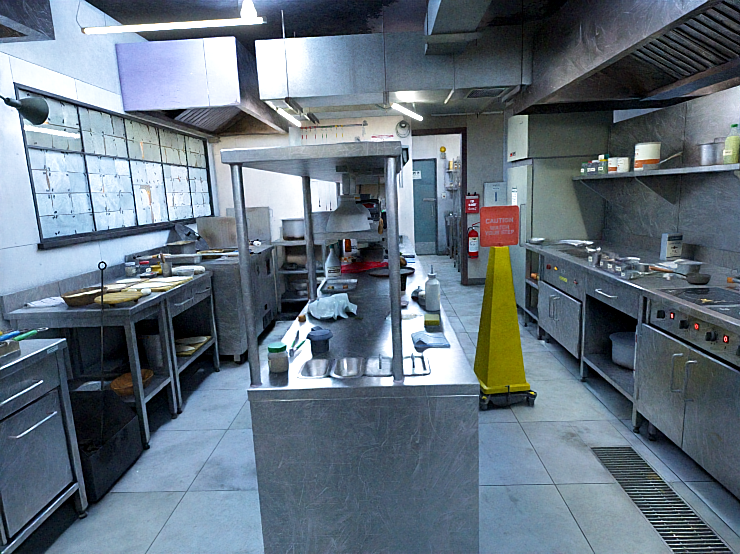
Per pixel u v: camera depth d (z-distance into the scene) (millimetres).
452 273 7748
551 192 4492
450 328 1896
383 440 1401
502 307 2919
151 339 3086
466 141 6413
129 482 2366
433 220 9830
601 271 2949
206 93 3771
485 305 3014
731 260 2834
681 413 2158
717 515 1951
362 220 1753
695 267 2564
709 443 1974
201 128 5168
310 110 4787
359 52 3761
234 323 3821
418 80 3783
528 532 1902
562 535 1878
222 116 5246
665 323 2311
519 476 2271
